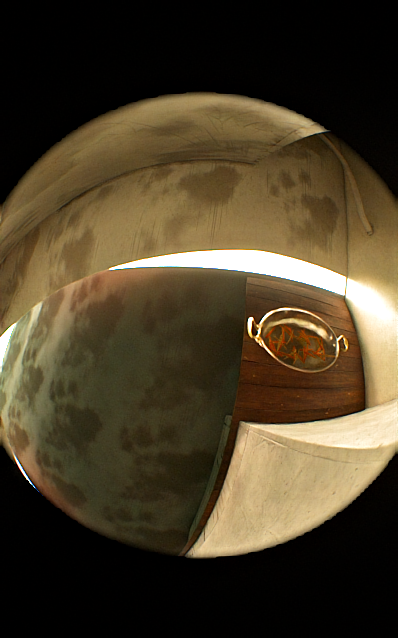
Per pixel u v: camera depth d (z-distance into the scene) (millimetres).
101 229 503
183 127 57
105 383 628
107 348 677
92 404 575
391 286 189
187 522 214
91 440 469
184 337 671
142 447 517
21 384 444
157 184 463
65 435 419
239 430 306
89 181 228
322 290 586
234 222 541
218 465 370
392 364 168
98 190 421
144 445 524
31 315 736
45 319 722
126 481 370
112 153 89
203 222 538
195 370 653
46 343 665
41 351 637
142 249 553
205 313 667
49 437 345
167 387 639
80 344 680
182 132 76
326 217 443
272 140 68
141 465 459
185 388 638
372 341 323
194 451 531
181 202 500
